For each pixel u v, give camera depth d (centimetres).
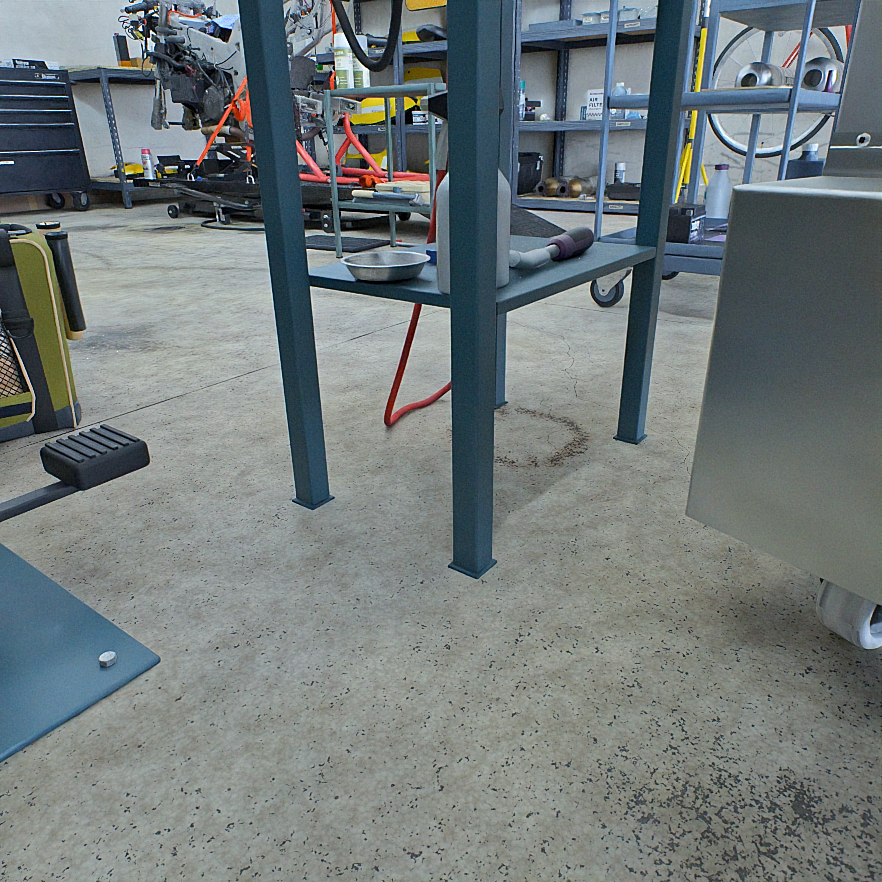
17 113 435.9
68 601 76.7
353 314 197.9
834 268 48.8
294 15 335.1
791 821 51.9
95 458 78.0
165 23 406.6
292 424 92.5
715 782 55.1
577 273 83.6
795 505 55.9
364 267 78.0
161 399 137.1
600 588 78.5
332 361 157.7
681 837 50.9
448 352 162.5
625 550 85.4
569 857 49.6
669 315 190.5
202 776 56.4
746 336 55.5
